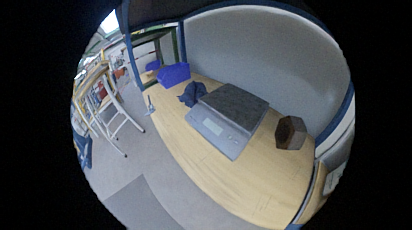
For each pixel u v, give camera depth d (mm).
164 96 502
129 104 876
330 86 122
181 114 393
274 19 174
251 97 362
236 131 269
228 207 147
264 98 486
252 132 245
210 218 228
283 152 249
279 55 287
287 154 240
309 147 231
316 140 231
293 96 336
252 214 117
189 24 503
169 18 355
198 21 439
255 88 498
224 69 585
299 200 86
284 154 243
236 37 381
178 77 580
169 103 451
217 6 233
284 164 216
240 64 478
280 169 207
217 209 271
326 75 124
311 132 299
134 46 664
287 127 270
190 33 567
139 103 875
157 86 611
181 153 268
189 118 337
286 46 232
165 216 194
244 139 251
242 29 324
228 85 430
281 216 72
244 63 456
